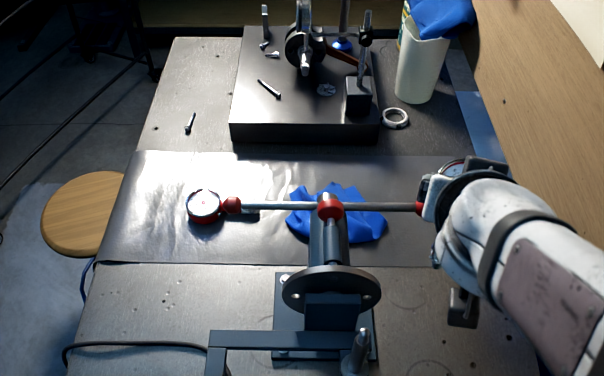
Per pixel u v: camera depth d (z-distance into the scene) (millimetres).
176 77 1098
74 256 1203
